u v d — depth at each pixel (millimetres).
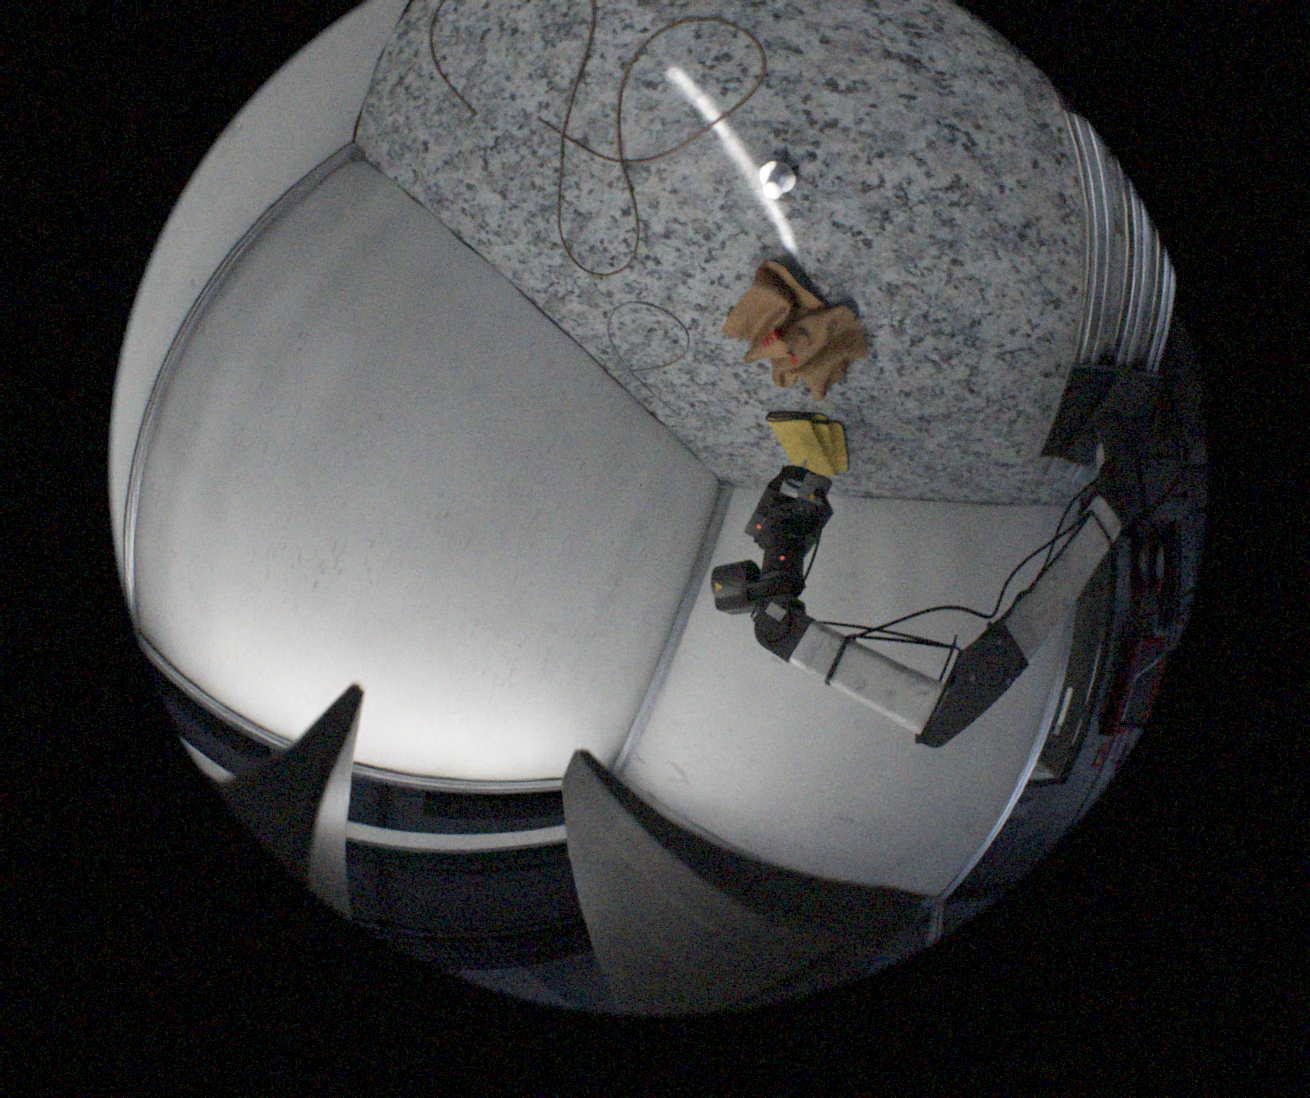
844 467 623
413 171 278
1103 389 136
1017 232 131
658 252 361
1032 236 120
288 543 254
